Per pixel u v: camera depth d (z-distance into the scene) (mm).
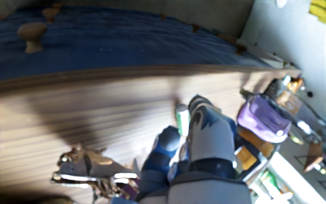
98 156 120
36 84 73
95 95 100
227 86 207
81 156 102
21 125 75
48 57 128
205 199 54
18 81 69
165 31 380
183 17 937
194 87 162
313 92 926
